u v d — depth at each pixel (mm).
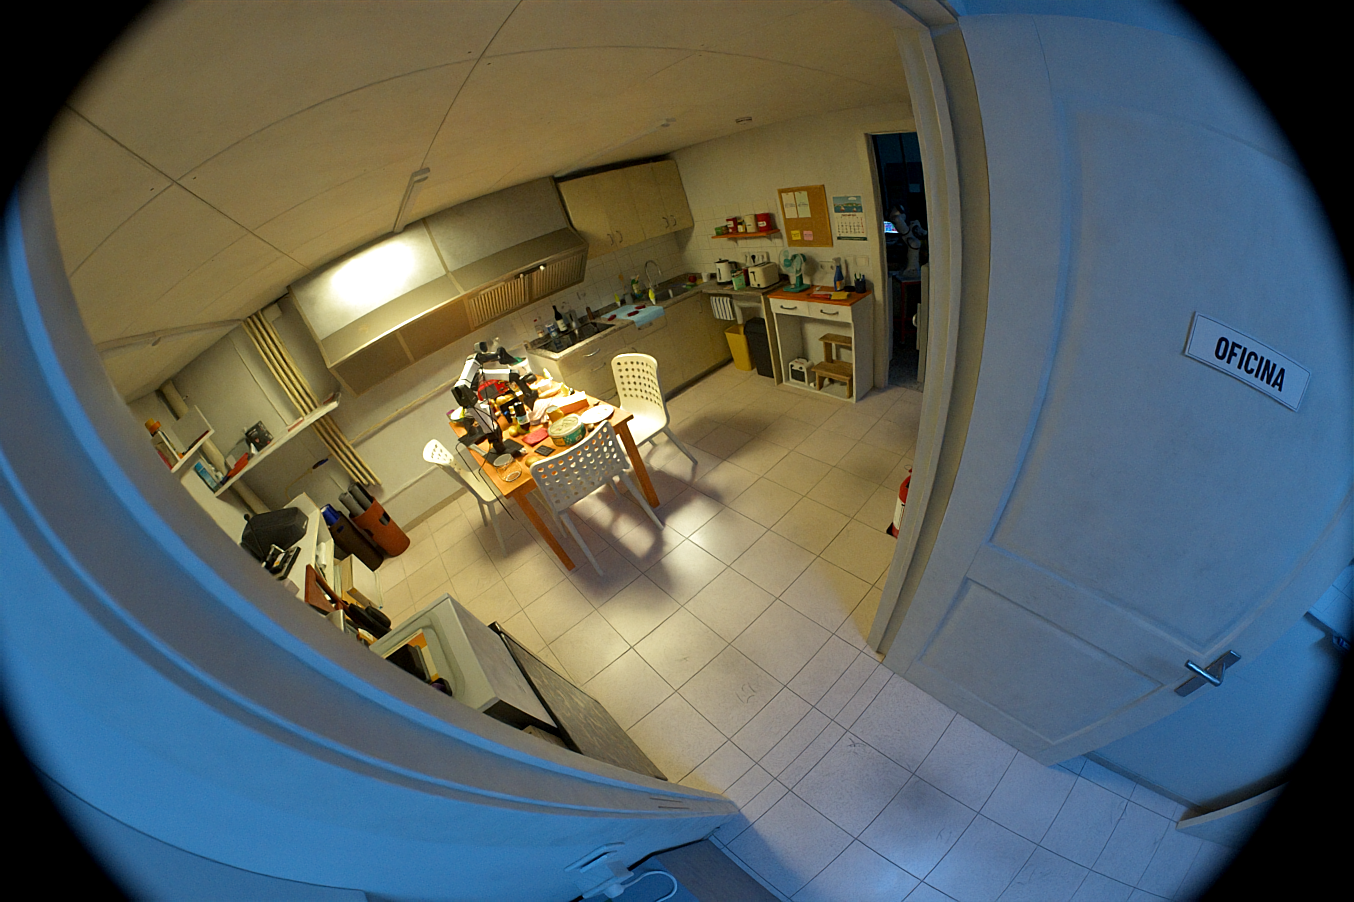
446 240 2225
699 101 1292
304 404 2182
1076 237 314
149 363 864
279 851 94
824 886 774
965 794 871
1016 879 486
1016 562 683
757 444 2850
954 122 360
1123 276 281
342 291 1935
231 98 174
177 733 55
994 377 549
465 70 493
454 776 180
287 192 608
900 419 2649
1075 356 408
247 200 494
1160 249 211
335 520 2486
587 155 2065
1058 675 667
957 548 818
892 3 204
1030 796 733
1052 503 555
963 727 1085
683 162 2939
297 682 125
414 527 3120
